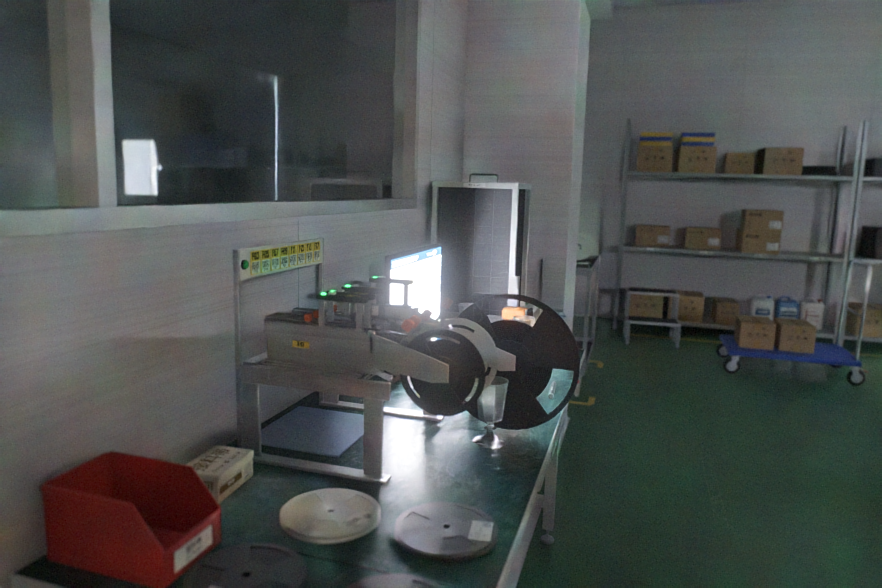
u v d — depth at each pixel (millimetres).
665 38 6491
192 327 1368
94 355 1119
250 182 4757
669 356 5429
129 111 3584
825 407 4200
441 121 2927
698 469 3205
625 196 6245
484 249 2654
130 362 1202
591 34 6693
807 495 2945
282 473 1336
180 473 1074
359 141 4845
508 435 1579
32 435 1009
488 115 3243
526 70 3158
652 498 2888
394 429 1598
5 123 2881
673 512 2764
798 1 6101
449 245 2696
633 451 3411
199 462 1247
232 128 4500
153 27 3475
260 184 4885
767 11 6190
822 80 6134
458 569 1016
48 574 965
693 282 6733
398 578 962
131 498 1114
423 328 1600
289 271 1737
